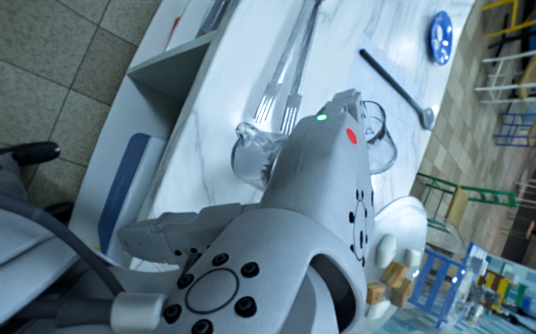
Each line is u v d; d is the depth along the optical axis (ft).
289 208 0.340
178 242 0.441
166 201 0.997
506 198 20.005
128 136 3.242
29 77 2.809
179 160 0.993
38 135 2.933
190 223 0.449
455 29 2.113
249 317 0.199
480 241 17.311
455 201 7.444
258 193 1.244
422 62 1.868
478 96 11.195
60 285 0.302
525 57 13.638
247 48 1.058
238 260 0.247
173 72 2.149
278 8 1.099
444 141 9.631
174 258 0.485
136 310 0.218
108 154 3.146
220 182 1.114
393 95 1.722
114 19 3.127
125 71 3.361
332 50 1.328
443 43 1.986
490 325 10.509
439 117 8.979
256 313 0.202
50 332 0.223
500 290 9.557
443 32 1.952
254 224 0.295
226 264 0.246
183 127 0.990
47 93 2.903
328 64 1.332
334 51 1.337
